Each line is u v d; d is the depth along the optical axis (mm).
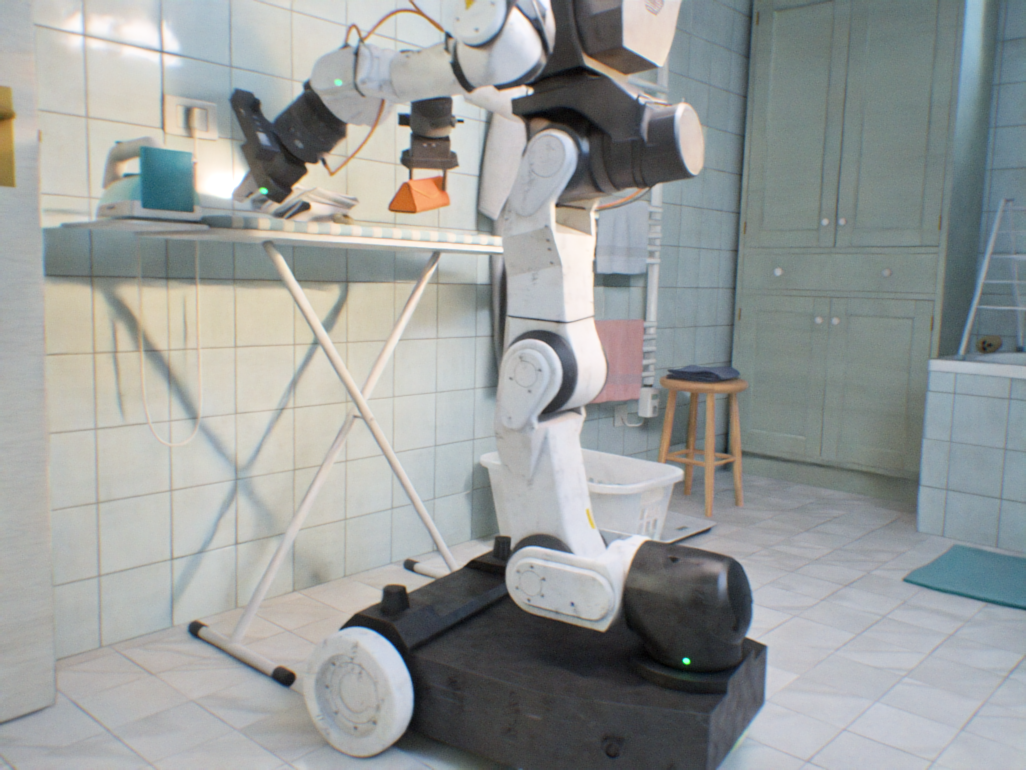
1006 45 3262
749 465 3660
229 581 2057
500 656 1451
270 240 1730
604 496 2247
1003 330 3325
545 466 1498
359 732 1464
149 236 1723
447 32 1221
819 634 2018
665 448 3093
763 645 1527
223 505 2027
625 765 1312
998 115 3292
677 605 1368
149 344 1865
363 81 1249
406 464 2423
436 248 1909
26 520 1529
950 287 3155
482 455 2561
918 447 3186
